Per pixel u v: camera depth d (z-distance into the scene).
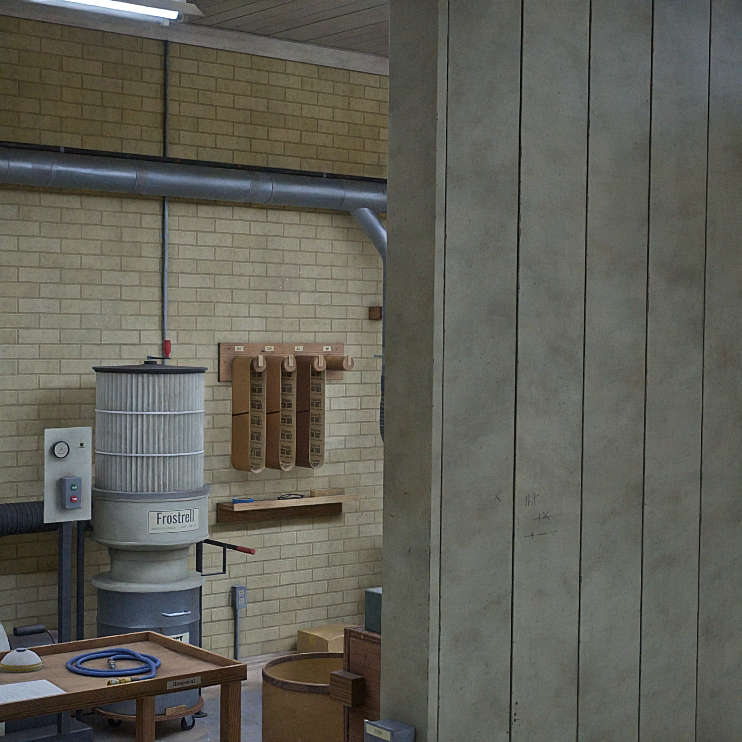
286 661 4.833
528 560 1.977
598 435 2.060
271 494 7.132
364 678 2.936
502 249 1.927
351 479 7.451
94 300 6.479
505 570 1.950
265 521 7.115
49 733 5.799
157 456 6.017
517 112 1.936
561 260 1.999
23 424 6.280
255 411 6.937
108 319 6.527
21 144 6.154
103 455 6.082
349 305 7.404
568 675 2.036
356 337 7.440
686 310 2.175
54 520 5.729
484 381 1.914
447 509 1.879
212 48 6.829
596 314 2.049
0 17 6.151
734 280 2.248
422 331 1.869
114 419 6.030
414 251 1.880
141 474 6.012
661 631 2.163
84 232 6.436
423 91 1.863
